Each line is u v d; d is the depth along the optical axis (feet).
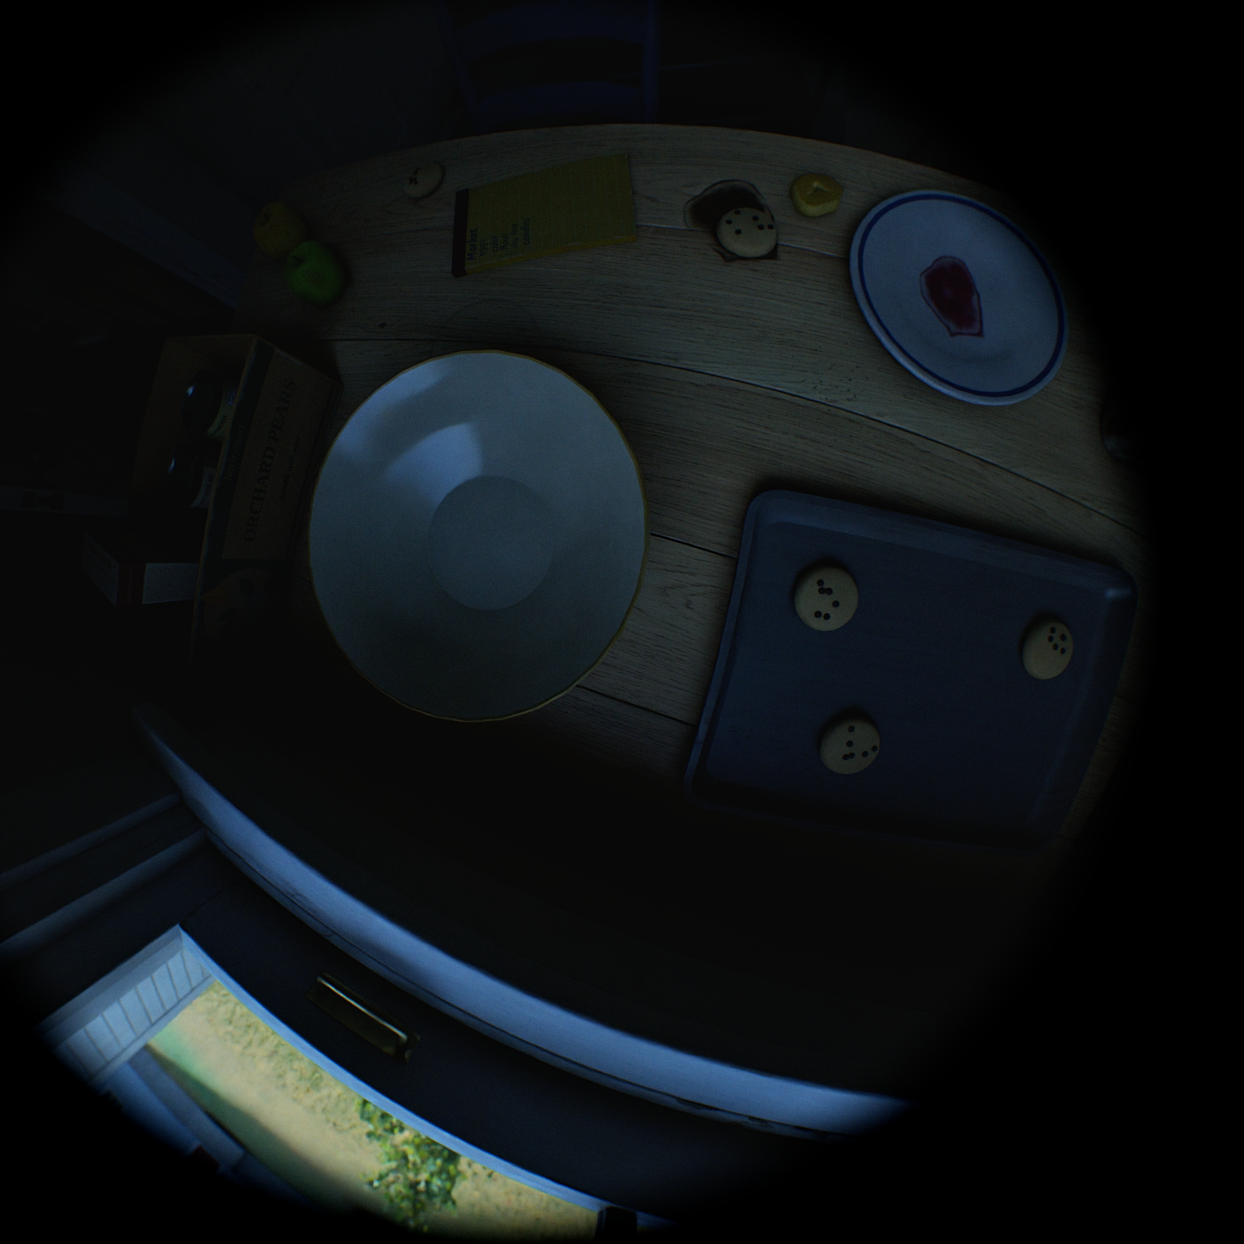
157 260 2.879
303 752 1.307
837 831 0.853
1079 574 0.604
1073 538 0.625
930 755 0.807
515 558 1.153
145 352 6.048
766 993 0.682
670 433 1.003
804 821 0.884
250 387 1.002
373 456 1.081
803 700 0.931
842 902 0.904
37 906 0.446
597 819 1.155
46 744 0.809
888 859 0.855
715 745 1.018
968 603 0.756
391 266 1.246
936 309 0.696
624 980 0.707
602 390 1.052
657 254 0.954
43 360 8.104
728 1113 0.439
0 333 6.632
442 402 1.001
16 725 0.801
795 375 0.875
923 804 0.814
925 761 0.813
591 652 0.845
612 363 1.035
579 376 1.069
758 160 0.808
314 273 1.162
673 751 1.065
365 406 0.962
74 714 0.974
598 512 0.954
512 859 1.100
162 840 0.744
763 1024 0.599
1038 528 0.667
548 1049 0.550
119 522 3.347
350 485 1.089
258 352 0.972
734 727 0.998
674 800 1.072
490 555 1.178
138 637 1.615
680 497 1.011
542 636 1.046
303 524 1.445
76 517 2.897
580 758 1.159
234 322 1.561
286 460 1.247
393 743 1.387
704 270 0.918
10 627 1.198
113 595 0.952
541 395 0.881
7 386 7.398
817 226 0.789
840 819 0.871
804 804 0.928
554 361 1.089
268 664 1.588
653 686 1.074
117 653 1.413
